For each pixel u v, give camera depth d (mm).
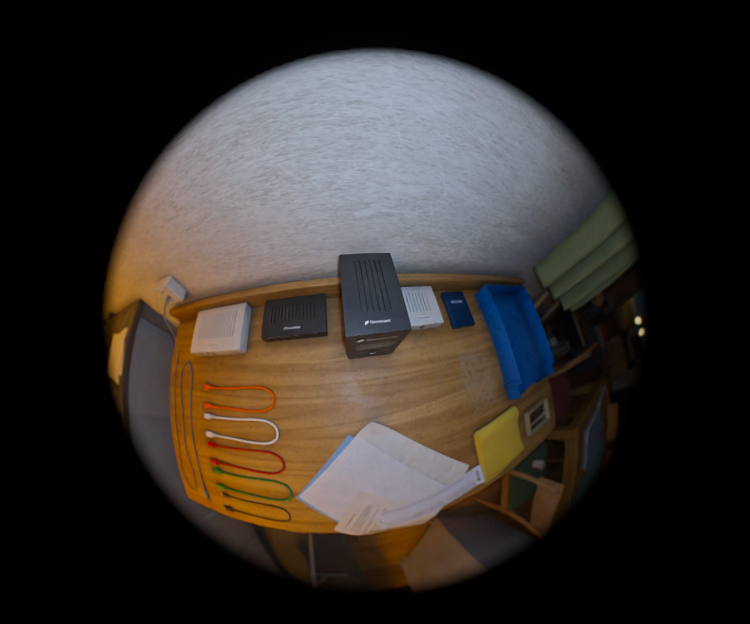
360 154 166
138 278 144
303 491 228
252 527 369
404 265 421
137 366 200
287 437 280
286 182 179
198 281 281
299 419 302
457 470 280
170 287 219
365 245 340
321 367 356
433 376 377
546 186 172
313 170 175
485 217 286
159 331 359
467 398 361
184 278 250
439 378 376
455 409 348
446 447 307
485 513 633
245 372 321
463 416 341
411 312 404
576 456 260
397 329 248
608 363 1228
